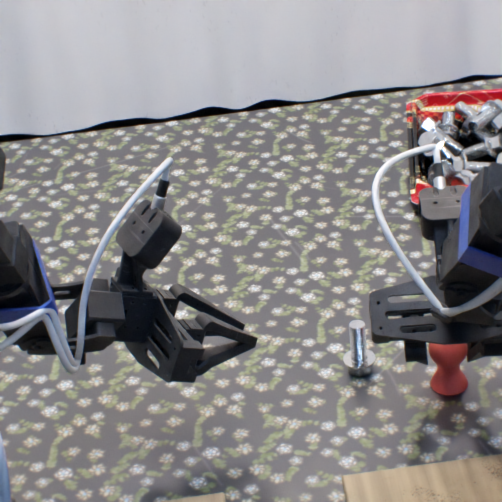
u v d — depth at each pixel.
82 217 1.779
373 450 1.369
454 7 1.943
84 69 1.939
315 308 1.572
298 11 1.919
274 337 1.534
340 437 1.389
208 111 2.635
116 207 1.792
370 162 1.828
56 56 1.918
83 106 1.962
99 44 1.931
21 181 1.869
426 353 1.380
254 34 1.946
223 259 1.670
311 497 1.323
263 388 1.463
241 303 1.592
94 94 1.963
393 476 1.322
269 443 1.391
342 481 1.326
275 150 1.877
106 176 1.860
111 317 1.278
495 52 1.981
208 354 1.341
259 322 1.559
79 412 1.458
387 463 1.352
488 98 1.884
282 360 1.499
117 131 1.962
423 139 1.760
